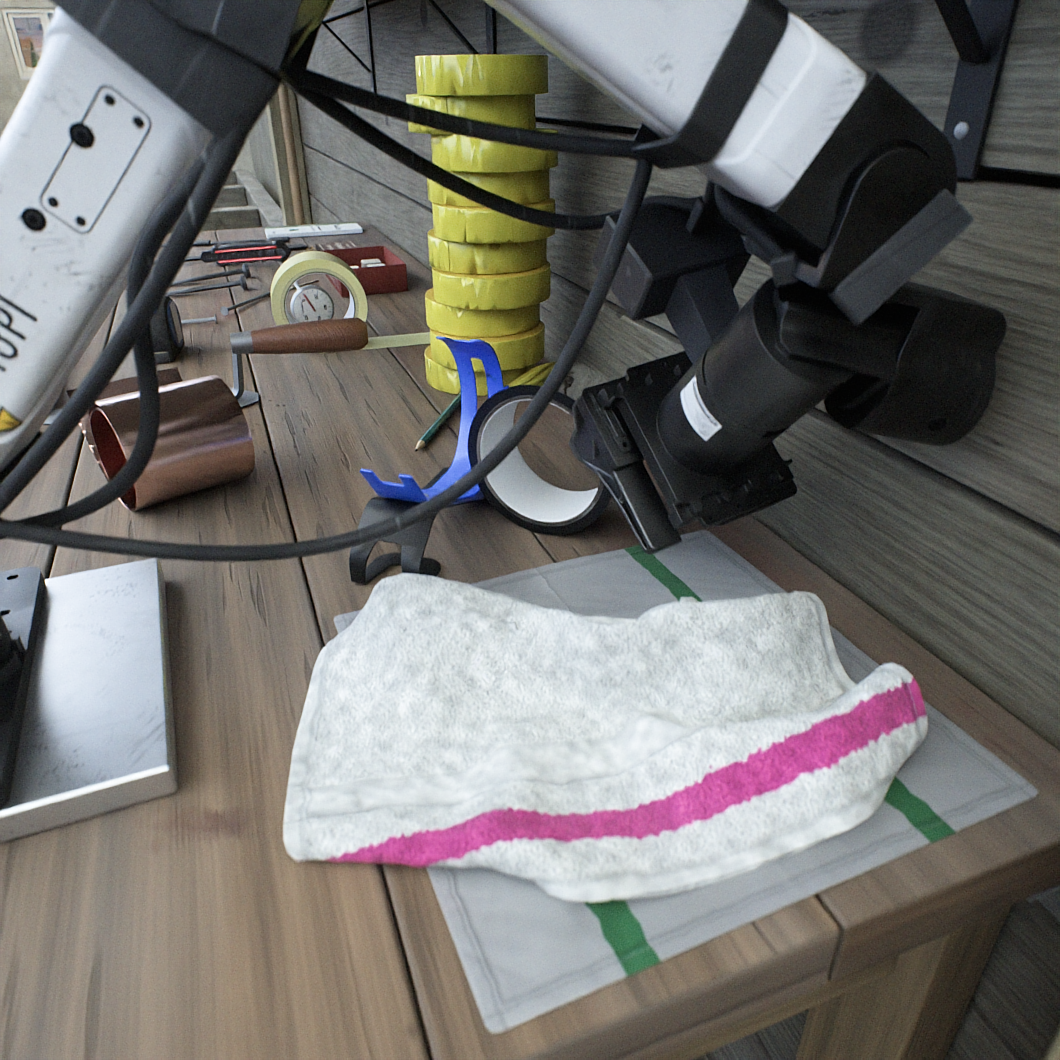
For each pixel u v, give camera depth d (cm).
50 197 28.9
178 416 58.9
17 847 34.8
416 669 40.2
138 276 29.5
